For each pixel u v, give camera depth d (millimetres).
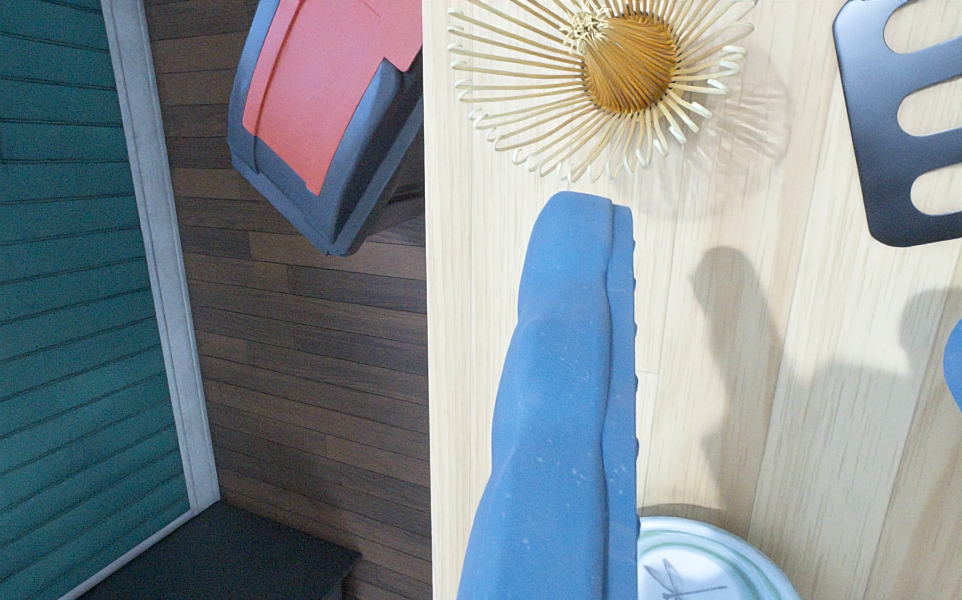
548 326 62
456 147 242
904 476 202
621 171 215
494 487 51
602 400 57
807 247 195
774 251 200
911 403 194
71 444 1396
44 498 1352
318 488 1637
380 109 644
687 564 239
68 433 1384
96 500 1473
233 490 1824
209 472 1815
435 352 276
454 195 249
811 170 188
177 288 1618
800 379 208
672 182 208
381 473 1508
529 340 61
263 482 1743
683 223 211
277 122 730
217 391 1718
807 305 200
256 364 1606
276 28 674
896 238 182
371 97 644
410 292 1305
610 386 58
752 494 227
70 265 1339
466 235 251
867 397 200
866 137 178
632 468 52
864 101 176
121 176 1426
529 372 58
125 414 1519
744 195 199
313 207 759
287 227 1414
